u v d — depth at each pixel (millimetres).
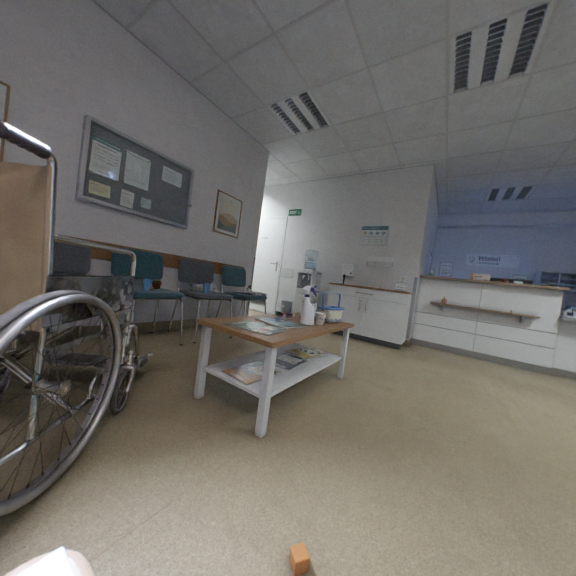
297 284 4191
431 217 4201
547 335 3027
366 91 2384
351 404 1533
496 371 2834
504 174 3512
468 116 2526
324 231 4391
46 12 1693
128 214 2266
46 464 814
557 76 1981
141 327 2485
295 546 628
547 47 1777
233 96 2693
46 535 612
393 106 2527
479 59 1930
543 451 1295
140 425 1070
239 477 866
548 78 2008
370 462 1033
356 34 1863
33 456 838
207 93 2701
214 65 2321
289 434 1148
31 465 802
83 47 1871
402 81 2220
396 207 3737
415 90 2297
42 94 1725
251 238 3672
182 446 979
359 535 718
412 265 3570
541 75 1991
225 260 3303
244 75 2390
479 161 3280
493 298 3331
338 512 783
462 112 2484
